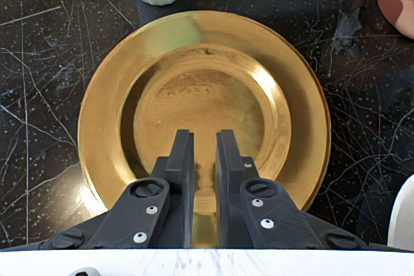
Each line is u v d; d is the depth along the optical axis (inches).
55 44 7.68
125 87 6.85
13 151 6.98
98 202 6.12
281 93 6.81
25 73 7.48
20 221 6.59
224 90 7.05
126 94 6.82
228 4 7.96
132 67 6.97
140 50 7.06
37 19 7.86
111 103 6.75
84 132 6.51
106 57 6.94
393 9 7.53
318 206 6.65
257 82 7.04
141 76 6.95
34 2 7.99
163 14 7.89
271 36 7.08
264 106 6.93
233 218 2.89
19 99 7.31
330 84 7.38
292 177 6.32
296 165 6.39
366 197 6.70
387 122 7.13
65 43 7.69
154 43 7.11
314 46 7.64
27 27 7.81
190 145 3.81
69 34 7.75
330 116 7.17
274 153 6.58
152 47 7.09
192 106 6.95
